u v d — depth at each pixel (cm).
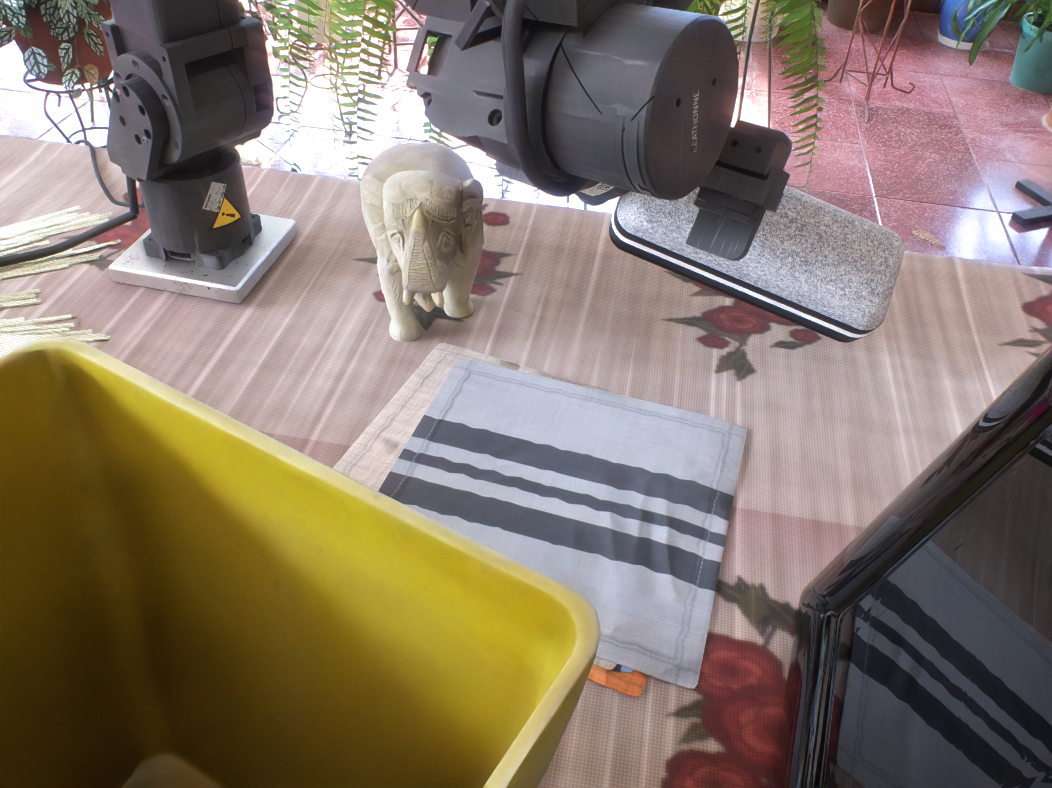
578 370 53.2
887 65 301.2
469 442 47.6
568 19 30.3
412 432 48.1
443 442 47.5
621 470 46.6
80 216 63.3
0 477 26.9
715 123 33.0
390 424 48.5
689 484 46.0
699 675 38.3
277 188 67.0
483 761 25.7
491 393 50.6
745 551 43.5
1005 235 220.0
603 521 43.9
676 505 44.9
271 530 25.9
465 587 22.5
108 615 31.6
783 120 264.4
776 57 302.1
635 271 61.2
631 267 61.6
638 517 44.2
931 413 51.7
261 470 24.6
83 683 31.3
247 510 26.1
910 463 48.5
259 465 24.5
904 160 248.3
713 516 44.8
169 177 53.4
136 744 33.6
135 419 26.8
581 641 20.0
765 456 48.4
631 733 36.2
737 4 304.2
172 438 26.2
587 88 30.4
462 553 21.8
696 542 43.4
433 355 53.2
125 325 54.4
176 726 33.7
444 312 56.8
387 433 48.0
